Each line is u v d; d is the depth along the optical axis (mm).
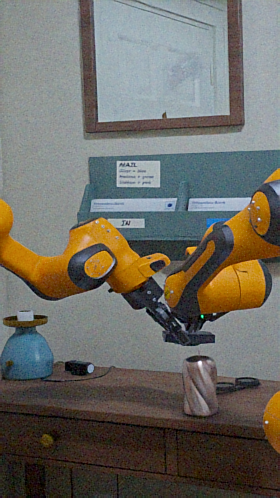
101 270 1812
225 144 2268
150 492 2419
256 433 1811
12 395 2131
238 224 1471
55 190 2493
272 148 2215
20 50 2514
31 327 2319
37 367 2285
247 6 2223
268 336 2249
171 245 2336
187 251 1820
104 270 1815
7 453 2111
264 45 2209
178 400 2040
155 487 2412
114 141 2404
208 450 1883
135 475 1964
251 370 2274
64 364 2344
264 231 1272
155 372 2335
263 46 2211
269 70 2207
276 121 2207
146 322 2394
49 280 1841
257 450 1836
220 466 1874
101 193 2417
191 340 1923
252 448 1841
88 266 1798
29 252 1874
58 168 2484
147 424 1916
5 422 2102
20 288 2562
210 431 1854
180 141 2321
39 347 2301
